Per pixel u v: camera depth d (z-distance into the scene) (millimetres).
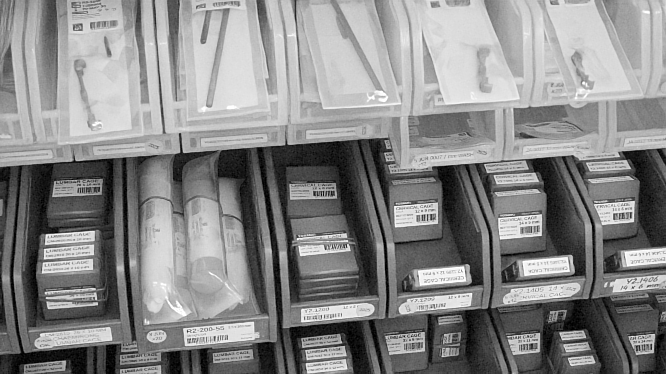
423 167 1165
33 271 1184
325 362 1348
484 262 1161
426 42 1027
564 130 1168
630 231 1273
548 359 1441
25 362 1431
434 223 1260
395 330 1432
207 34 999
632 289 1202
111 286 1214
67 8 1025
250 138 1175
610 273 1186
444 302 1172
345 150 1309
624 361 1336
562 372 1401
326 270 1176
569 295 1194
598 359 1396
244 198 1360
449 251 1265
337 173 1326
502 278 1215
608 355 1379
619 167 1274
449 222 1297
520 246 1250
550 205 1276
